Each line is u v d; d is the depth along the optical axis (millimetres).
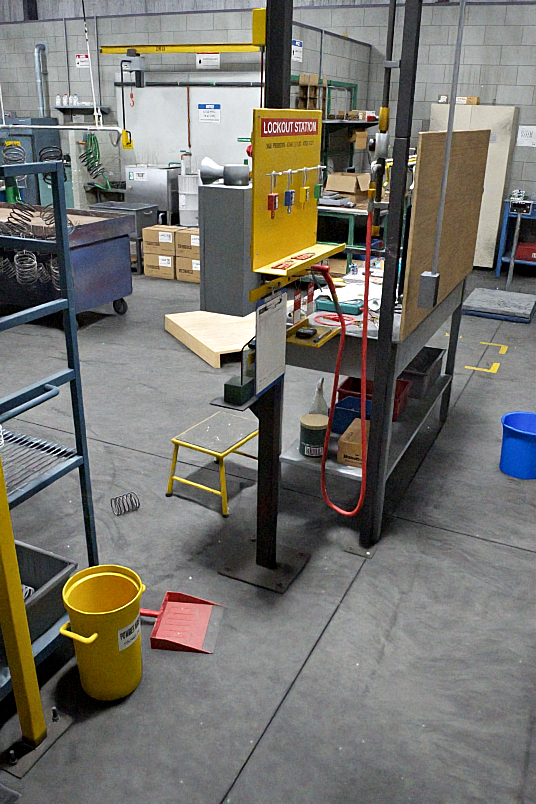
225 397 2381
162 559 2750
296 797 1796
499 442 3803
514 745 1958
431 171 2415
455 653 2301
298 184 2190
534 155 7664
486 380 4685
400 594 2583
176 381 4530
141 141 9731
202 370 4729
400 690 2148
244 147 9107
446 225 2835
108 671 2024
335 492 3266
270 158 1974
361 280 3388
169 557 2764
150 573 2665
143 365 4793
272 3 1927
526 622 2449
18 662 1769
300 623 2425
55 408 4084
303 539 2903
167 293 6645
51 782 1813
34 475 3343
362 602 2537
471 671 2226
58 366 4738
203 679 2173
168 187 9062
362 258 7158
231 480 3348
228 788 1816
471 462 3577
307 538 2911
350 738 1975
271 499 2572
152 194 9184
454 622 2444
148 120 9565
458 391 4487
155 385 4457
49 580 2129
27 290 5398
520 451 3363
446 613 2488
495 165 7452
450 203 2827
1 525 1612
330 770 1875
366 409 3220
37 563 2285
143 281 7079
